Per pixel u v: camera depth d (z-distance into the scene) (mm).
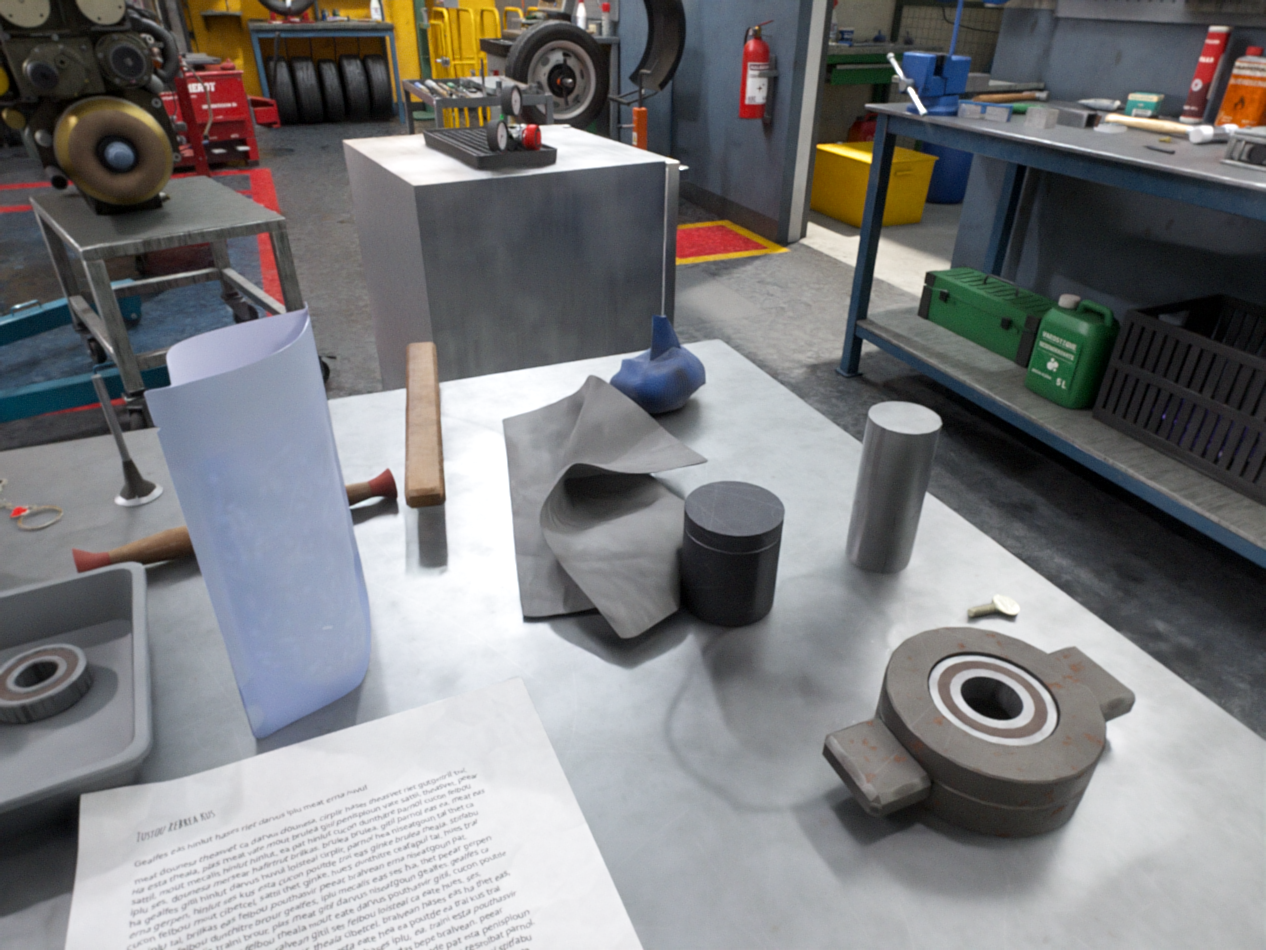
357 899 353
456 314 1819
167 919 344
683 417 750
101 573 491
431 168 1793
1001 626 511
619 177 1870
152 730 394
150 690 415
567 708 449
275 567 399
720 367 849
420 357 766
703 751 425
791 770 415
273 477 385
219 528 372
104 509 610
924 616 518
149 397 330
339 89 7654
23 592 474
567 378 821
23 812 367
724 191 4869
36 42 2176
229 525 375
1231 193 1664
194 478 355
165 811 389
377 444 700
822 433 727
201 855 369
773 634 502
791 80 4057
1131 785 410
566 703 452
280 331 407
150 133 2355
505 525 599
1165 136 2079
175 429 342
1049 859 375
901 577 552
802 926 347
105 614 496
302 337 390
